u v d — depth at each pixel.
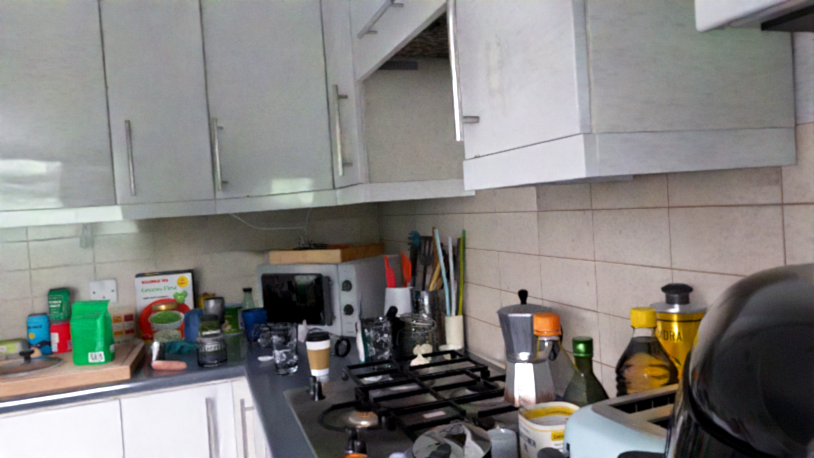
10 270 2.123
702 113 0.713
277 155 1.920
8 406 1.585
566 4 0.663
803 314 0.287
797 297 0.308
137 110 1.959
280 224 2.430
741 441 0.281
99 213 1.928
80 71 1.900
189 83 2.011
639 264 1.053
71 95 1.890
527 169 0.772
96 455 1.672
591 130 0.669
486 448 0.602
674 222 0.969
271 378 1.607
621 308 1.107
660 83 0.693
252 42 1.936
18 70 1.834
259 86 1.935
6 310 2.119
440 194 1.605
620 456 0.482
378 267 2.099
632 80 0.680
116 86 1.939
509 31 0.782
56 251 2.168
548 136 0.714
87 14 1.909
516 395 1.123
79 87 1.899
